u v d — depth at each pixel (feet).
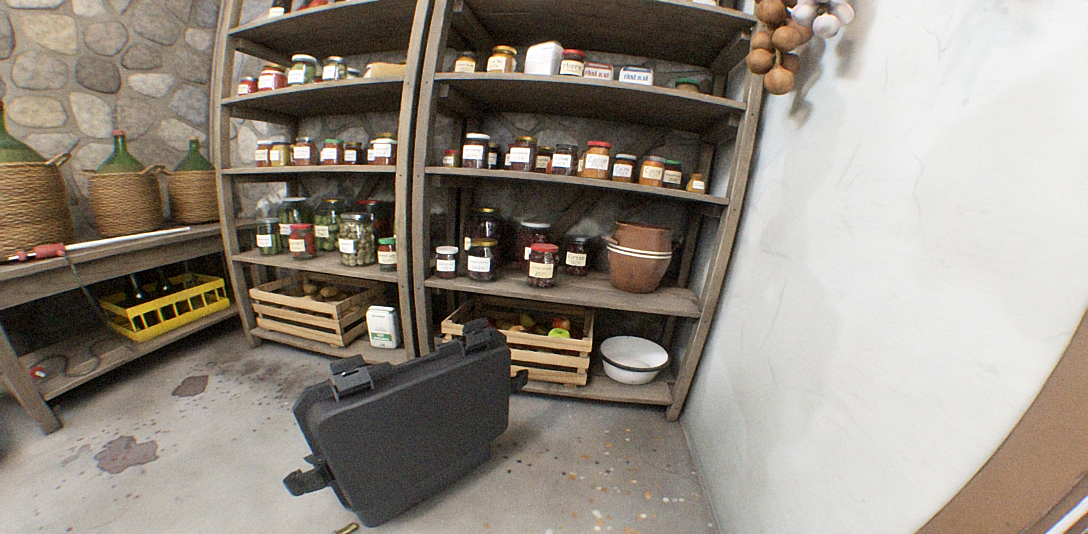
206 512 1.269
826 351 1.484
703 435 2.827
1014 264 0.604
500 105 3.128
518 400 3.479
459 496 2.133
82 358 1.551
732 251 2.903
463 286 2.899
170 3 1.864
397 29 2.561
